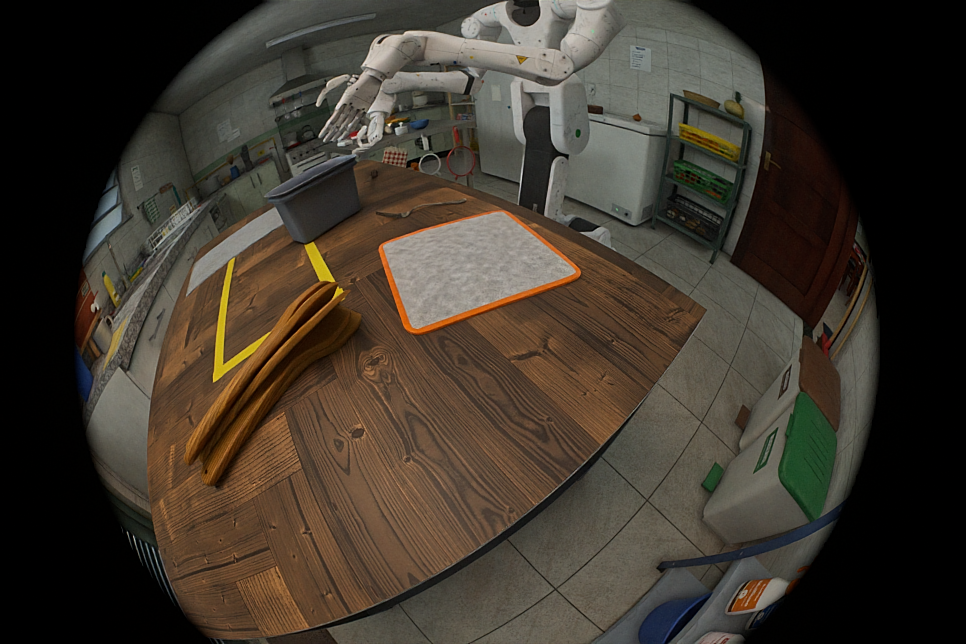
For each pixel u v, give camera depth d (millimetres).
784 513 340
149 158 763
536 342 316
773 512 385
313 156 2658
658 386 1136
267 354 270
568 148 706
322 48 1948
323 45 1916
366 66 364
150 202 909
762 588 159
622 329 318
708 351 1219
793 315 1303
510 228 478
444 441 251
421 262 429
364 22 1629
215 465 207
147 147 652
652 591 522
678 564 543
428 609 653
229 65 979
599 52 367
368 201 663
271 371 270
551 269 393
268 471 230
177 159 1432
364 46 2269
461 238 466
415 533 197
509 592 688
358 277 430
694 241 1939
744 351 1181
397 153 1199
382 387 294
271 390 275
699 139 1252
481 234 470
